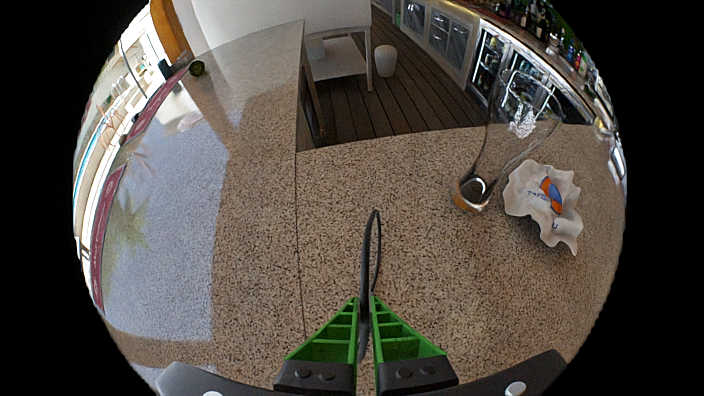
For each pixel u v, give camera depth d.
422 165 0.374
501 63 1.242
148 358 0.199
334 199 0.355
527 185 0.304
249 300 0.280
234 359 0.230
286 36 0.851
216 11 0.994
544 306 0.216
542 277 0.241
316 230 0.330
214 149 0.460
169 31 0.739
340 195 0.358
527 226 0.290
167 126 0.578
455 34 1.695
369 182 0.366
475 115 1.749
